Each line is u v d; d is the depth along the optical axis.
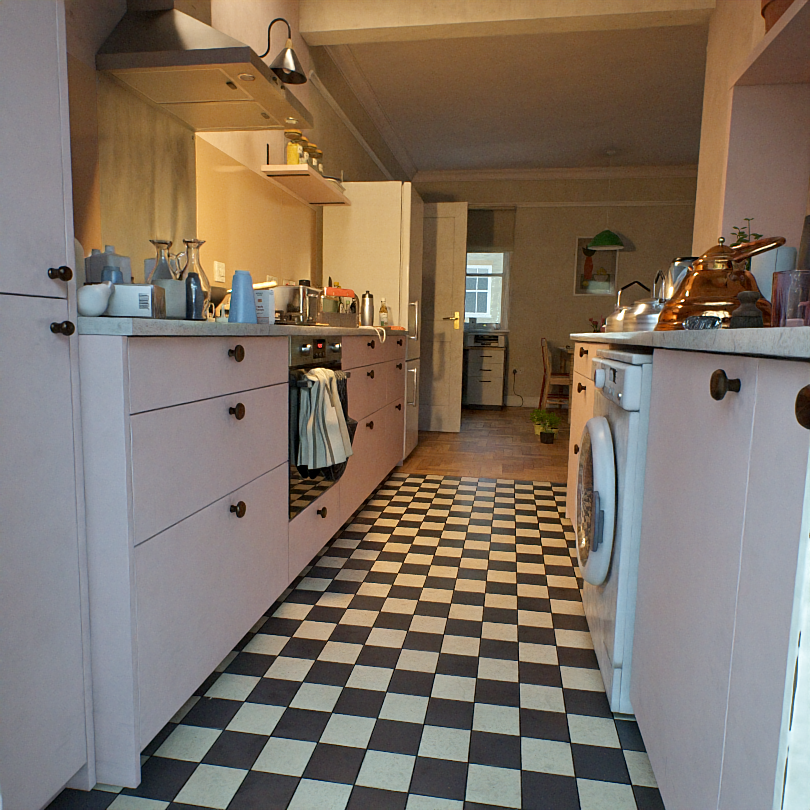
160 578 1.250
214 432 1.455
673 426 1.145
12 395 0.963
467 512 3.103
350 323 2.895
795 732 0.118
